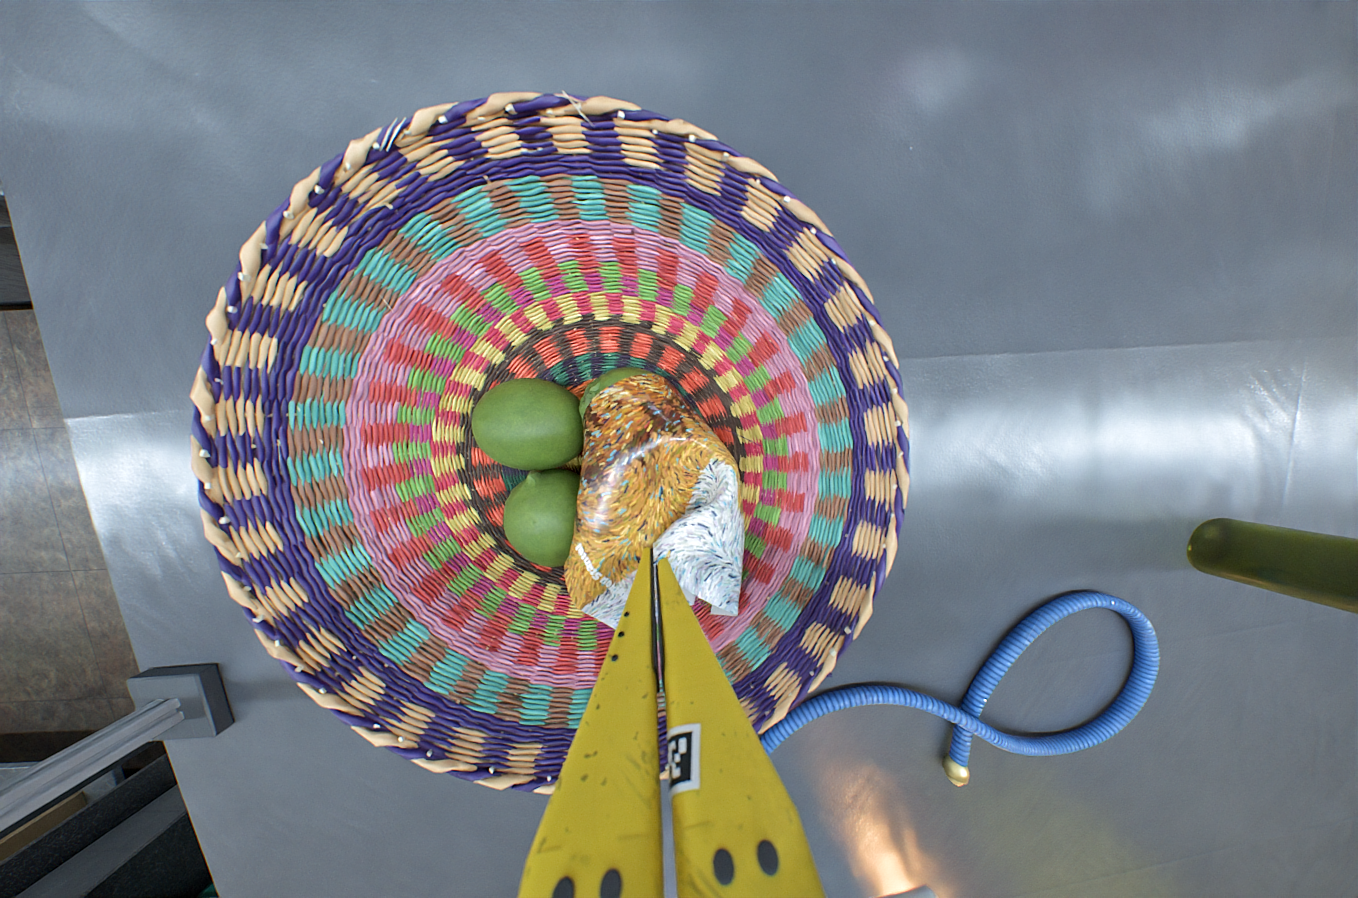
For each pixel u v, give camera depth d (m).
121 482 0.199
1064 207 0.217
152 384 0.193
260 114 0.180
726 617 0.172
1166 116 0.214
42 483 1.008
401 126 0.095
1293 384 0.246
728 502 0.144
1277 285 0.235
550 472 0.176
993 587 0.248
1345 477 0.260
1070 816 0.283
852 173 0.206
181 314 0.190
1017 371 0.229
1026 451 0.236
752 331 0.158
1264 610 0.271
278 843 0.236
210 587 0.210
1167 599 0.262
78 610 1.063
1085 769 0.277
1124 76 0.209
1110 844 0.291
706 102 0.196
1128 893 0.302
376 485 0.153
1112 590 0.256
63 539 1.033
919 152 0.207
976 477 0.236
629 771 0.065
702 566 0.150
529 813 0.245
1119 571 0.255
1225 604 0.267
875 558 0.127
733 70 0.194
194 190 0.183
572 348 0.195
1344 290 0.239
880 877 0.276
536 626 0.180
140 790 0.943
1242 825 0.302
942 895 0.284
